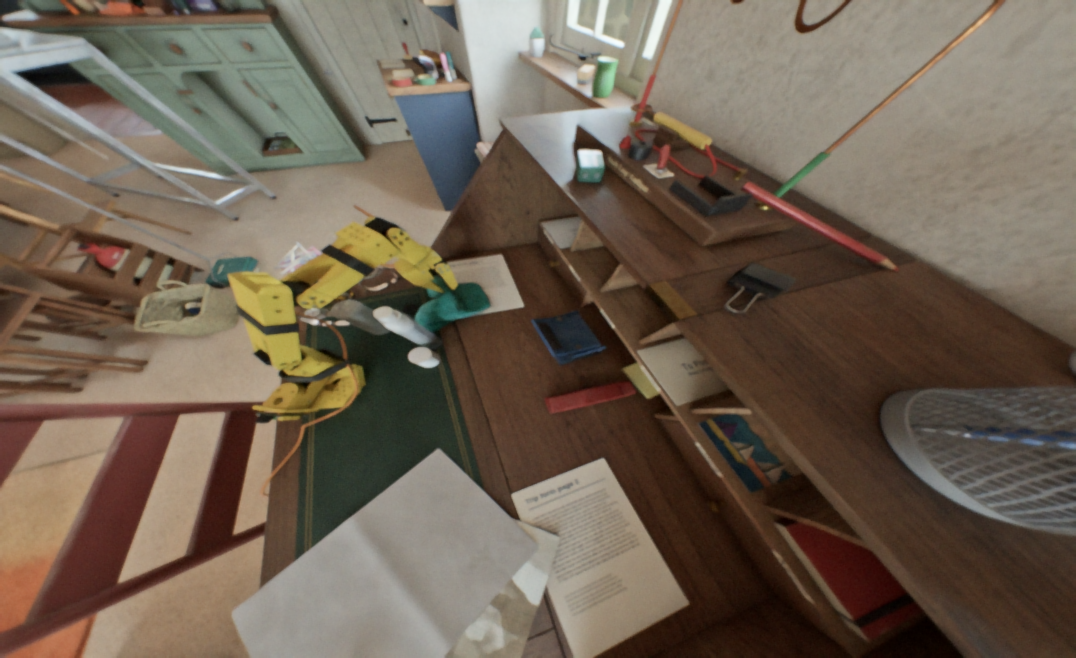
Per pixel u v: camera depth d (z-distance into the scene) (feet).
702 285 0.559
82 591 0.966
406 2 5.363
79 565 0.978
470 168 5.056
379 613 0.814
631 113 1.104
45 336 3.936
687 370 1.062
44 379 3.216
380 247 0.796
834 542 0.739
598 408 1.188
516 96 4.003
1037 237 0.508
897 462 0.375
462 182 5.303
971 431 0.320
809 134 0.745
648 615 0.826
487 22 3.169
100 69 4.516
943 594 0.299
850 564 0.713
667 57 1.030
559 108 3.839
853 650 0.651
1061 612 0.293
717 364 0.465
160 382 3.581
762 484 0.845
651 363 1.076
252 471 3.021
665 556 0.908
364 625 0.800
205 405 1.490
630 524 0.953
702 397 1.000
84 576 0.980
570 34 3.138
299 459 1.052
